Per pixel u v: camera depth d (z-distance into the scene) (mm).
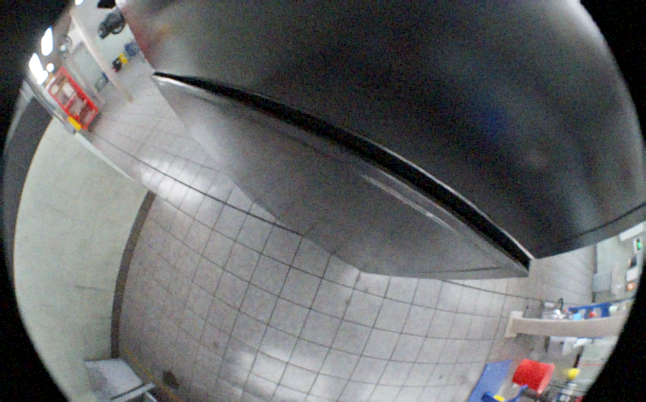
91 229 556
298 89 120
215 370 742
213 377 716
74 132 341
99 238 630
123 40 2482
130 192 889
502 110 51
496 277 142
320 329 899
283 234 1090
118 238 818
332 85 102
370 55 72
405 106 87
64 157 270
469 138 76
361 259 521
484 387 593
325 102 119
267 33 83
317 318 923
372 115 107
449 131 82
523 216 81
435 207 125
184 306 891
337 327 905
